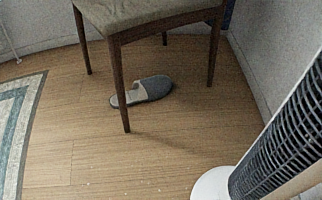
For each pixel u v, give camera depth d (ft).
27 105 2.676
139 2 1.492
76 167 2.387
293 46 2.078
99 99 2.857
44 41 3.115
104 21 1.341
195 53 3.505
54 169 2.336
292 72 2.207
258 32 2.752
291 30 2.033
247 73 3.270
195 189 2.377
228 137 2.803
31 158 2.350
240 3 3.066
